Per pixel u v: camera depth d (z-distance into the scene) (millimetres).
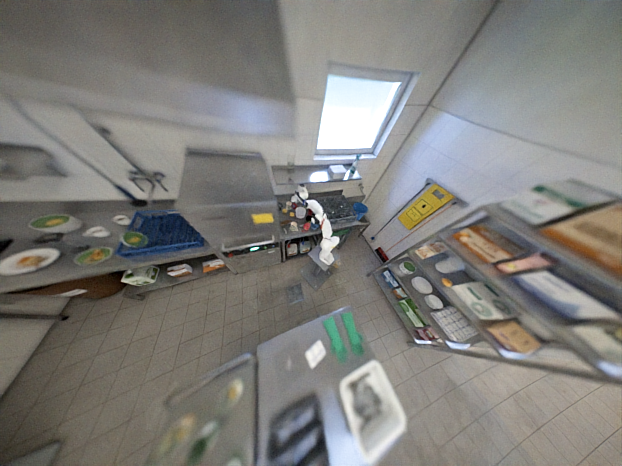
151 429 1471
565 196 984
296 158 1707
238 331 1861
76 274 1289
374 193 2644
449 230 1495
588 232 936
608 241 907
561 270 1129
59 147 1240
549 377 2206
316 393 1062
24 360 1634
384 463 1547
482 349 2233
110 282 1865
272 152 1577
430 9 1260
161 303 1946
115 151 1303
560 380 2212
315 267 2183
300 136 1541
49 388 1563
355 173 1943
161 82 537
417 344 1938
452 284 1573
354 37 1200
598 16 1099
